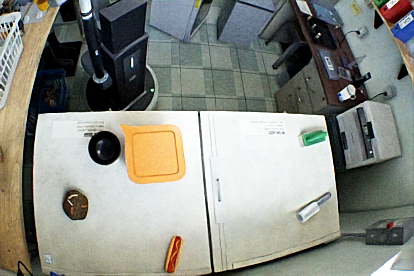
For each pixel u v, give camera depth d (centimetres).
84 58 116.9
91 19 72.6
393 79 138.8
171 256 73.3
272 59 244.8
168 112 91.1
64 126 78.0
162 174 74.4
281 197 93.8
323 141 103.9
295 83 192.7
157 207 80.0
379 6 118.2
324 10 188.6
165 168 75.2
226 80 219.6
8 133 75.7
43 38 91.9
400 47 110.4
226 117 97.2
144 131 76.1
